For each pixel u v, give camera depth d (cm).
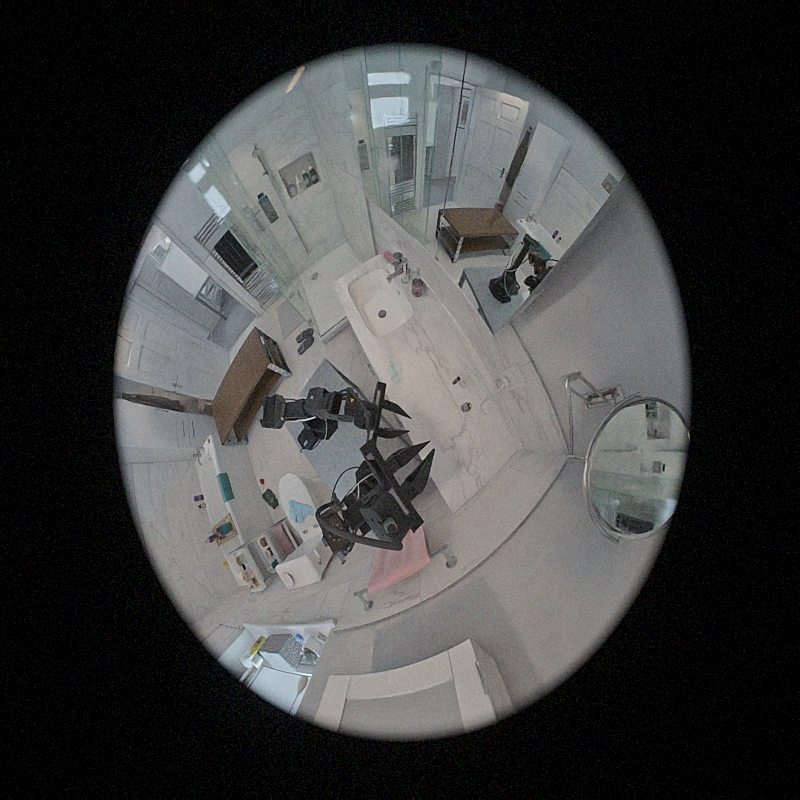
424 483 24.0
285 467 155.2
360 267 93.8
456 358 82.2
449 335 84.4
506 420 74.2
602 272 13.7
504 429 75.7
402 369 81.7
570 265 20.2
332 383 91.2
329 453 84.8
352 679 8.9
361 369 171.8
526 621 13.2
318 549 82.8
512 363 55.6
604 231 9.1
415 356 82.7
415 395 79.5
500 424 76.2
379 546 9.2
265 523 130.6
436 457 74.6
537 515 35.3
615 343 16.3
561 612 9.4
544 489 40.0
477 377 80.4
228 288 120.7
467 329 73.9
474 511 60.8
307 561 68.2
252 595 59.2
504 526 41.9
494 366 67.8
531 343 43.4
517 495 49.0
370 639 26.1
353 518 18.7
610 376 19.8
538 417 52.3
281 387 170.7
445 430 76.5
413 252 77.6
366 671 15.4
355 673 14.8
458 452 74.7
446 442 75.6
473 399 78.6
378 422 38.8
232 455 130.3
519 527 36.9
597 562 10.3
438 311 86.9
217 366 150.6
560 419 41.8
